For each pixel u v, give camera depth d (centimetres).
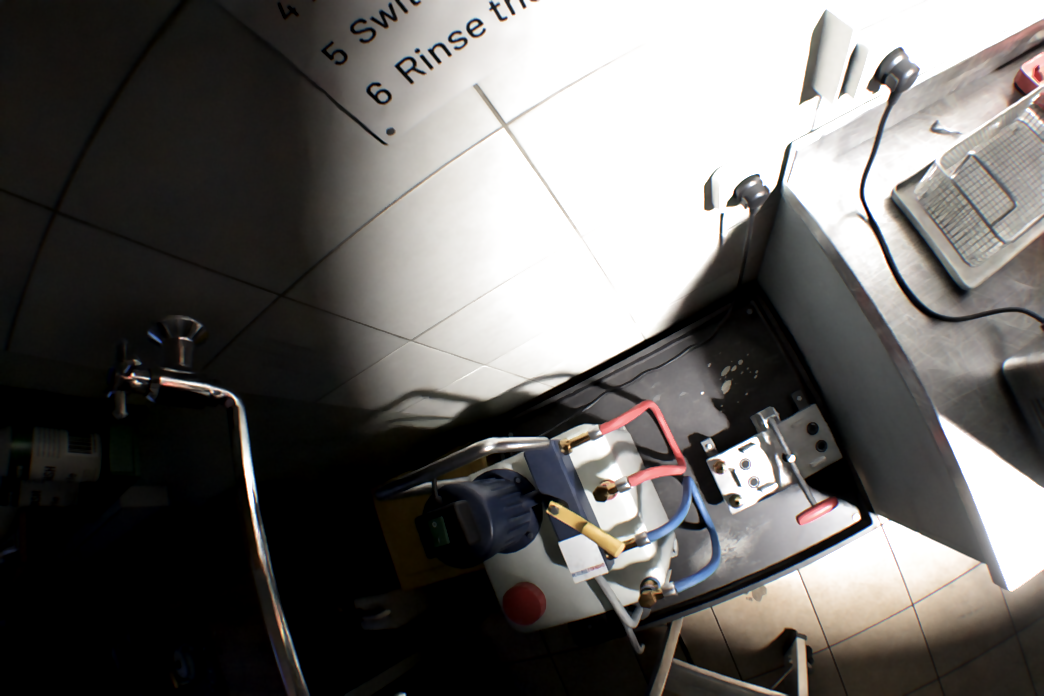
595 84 27.8
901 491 53.1
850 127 41.4
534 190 36.4
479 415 99.7
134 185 19.0
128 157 17.4
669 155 38.6
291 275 33.1
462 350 61.6
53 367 27.1
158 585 90.5
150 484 61.4
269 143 21.9
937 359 37.7
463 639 139.6
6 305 19.0
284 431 64.2
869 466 64.4
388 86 21.7
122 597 101.4
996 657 68.3
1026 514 28.8
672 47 26.5
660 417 88.2
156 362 33.9
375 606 115.8
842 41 26.4
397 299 43.3
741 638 105.1
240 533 76.9
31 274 18.8
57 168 15.1
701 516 81.9
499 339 63.3
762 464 73.7
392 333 49.2
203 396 30.4
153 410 41.6
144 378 25.9
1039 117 34.3
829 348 63.3
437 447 117.2
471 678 134.1
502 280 48.4
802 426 72.1
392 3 17.3
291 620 140.2
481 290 48.6
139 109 15.7
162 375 27.1
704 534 80.7
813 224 48.3
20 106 11.4
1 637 100.8
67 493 36.6
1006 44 32.7
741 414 83.6
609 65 26.6
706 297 86.1
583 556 54.9
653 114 32.6
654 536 53.4
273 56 17.4
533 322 62.6
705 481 83.4
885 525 96.3
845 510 70.0
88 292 23.0
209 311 31.9
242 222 26.0
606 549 49.4
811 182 48.3
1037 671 60.4
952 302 38.0
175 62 14.9
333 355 48.0
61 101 12.7
